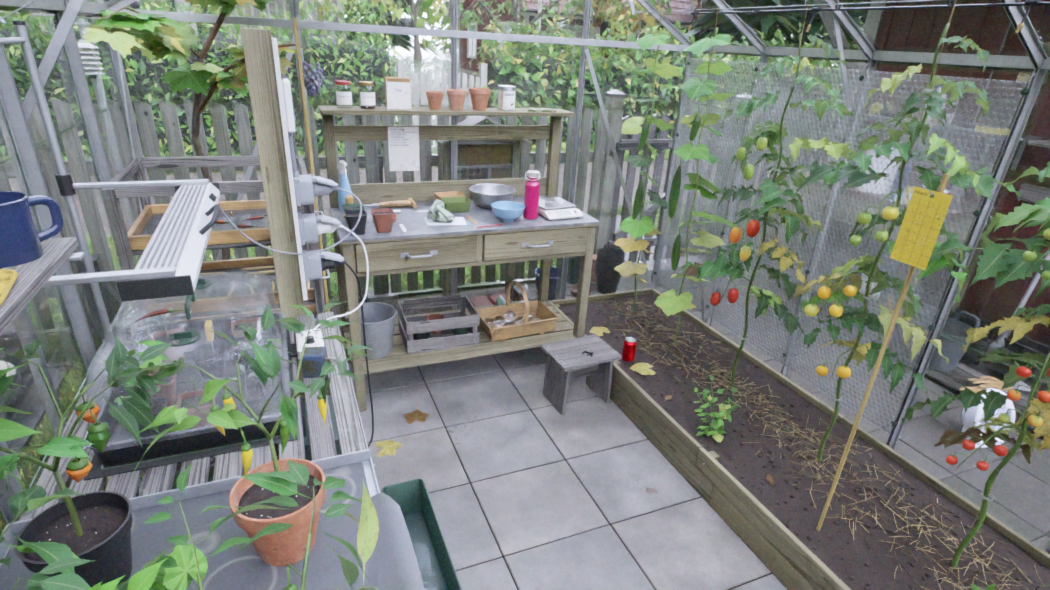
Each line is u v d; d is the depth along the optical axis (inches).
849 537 75.59
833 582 68.11
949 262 68.92
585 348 108.80
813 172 78.41
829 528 76.85
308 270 69.16
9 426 28.52
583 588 73.27
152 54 78.37
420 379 115.98
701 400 103.57
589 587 73.45
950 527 77.70
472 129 111.57
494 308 120.34
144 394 30.79
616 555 78.32
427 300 116.05
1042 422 55.09
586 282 112.98
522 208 102.78
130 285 36.65
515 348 112.78
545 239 104.90
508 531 81.21
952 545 75.20
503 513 84.26
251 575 37.32
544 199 113.15
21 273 27.69
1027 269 56.07
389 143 106.49
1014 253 56.59
